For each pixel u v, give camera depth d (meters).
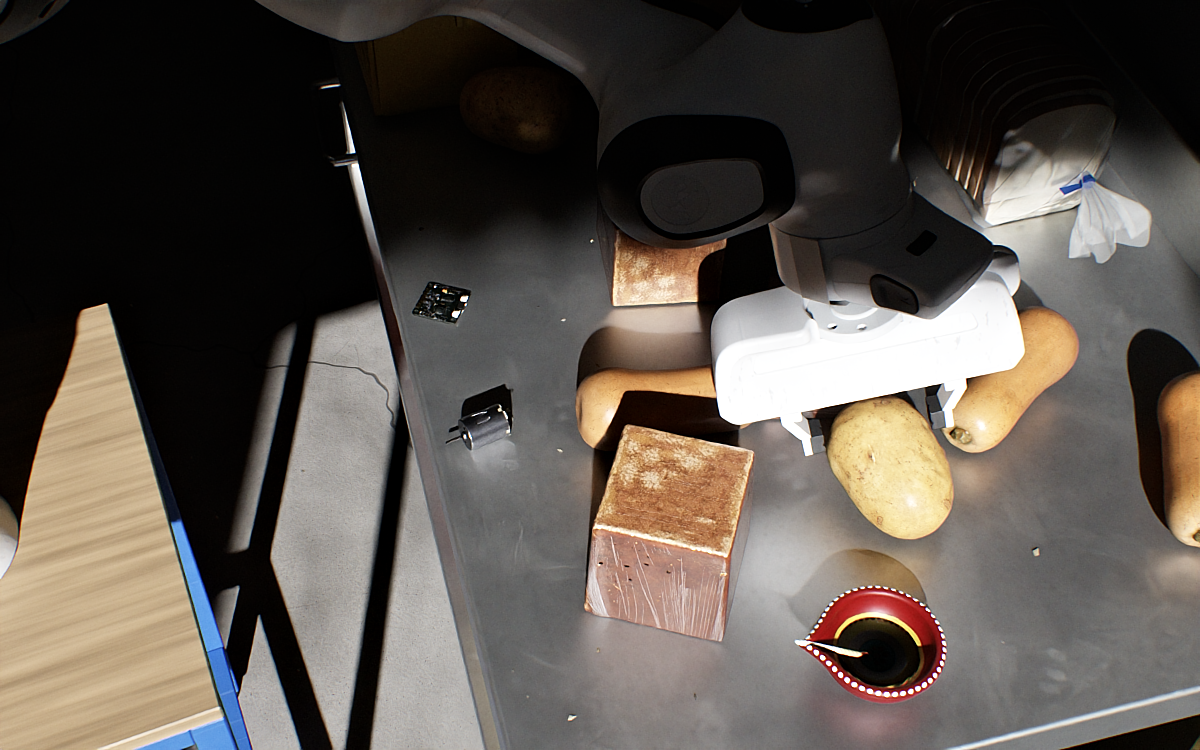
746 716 0.877
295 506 2.071
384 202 1.189
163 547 1.165
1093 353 1.083
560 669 0.898
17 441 1.237
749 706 0.882
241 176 2.556
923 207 0.853
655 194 0.803
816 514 0.980
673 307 1.111
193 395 2.211
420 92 1.244
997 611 0.930
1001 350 0.910
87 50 2.802
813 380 0.923
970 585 0.943
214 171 2.564
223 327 2.308
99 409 1.262
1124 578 0.948
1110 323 1.104
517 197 1.195
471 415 1.006
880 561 0.955
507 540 0.963
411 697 1.868
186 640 1.107
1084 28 1.231
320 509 2.068
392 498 2.083
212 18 2.878
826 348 0.911
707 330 1.095
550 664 0.900
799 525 0.974
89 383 1.282
